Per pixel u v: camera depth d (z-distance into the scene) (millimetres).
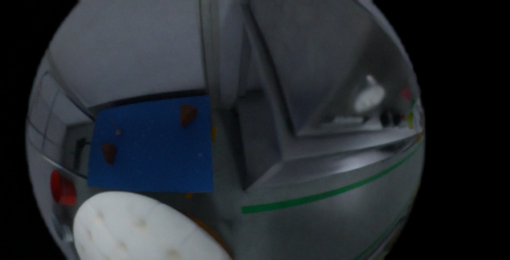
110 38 552
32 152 435
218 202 1006
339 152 292
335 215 944
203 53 773
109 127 862
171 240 484
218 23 615
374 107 197
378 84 132
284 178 847
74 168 965
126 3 405
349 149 294
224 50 771
